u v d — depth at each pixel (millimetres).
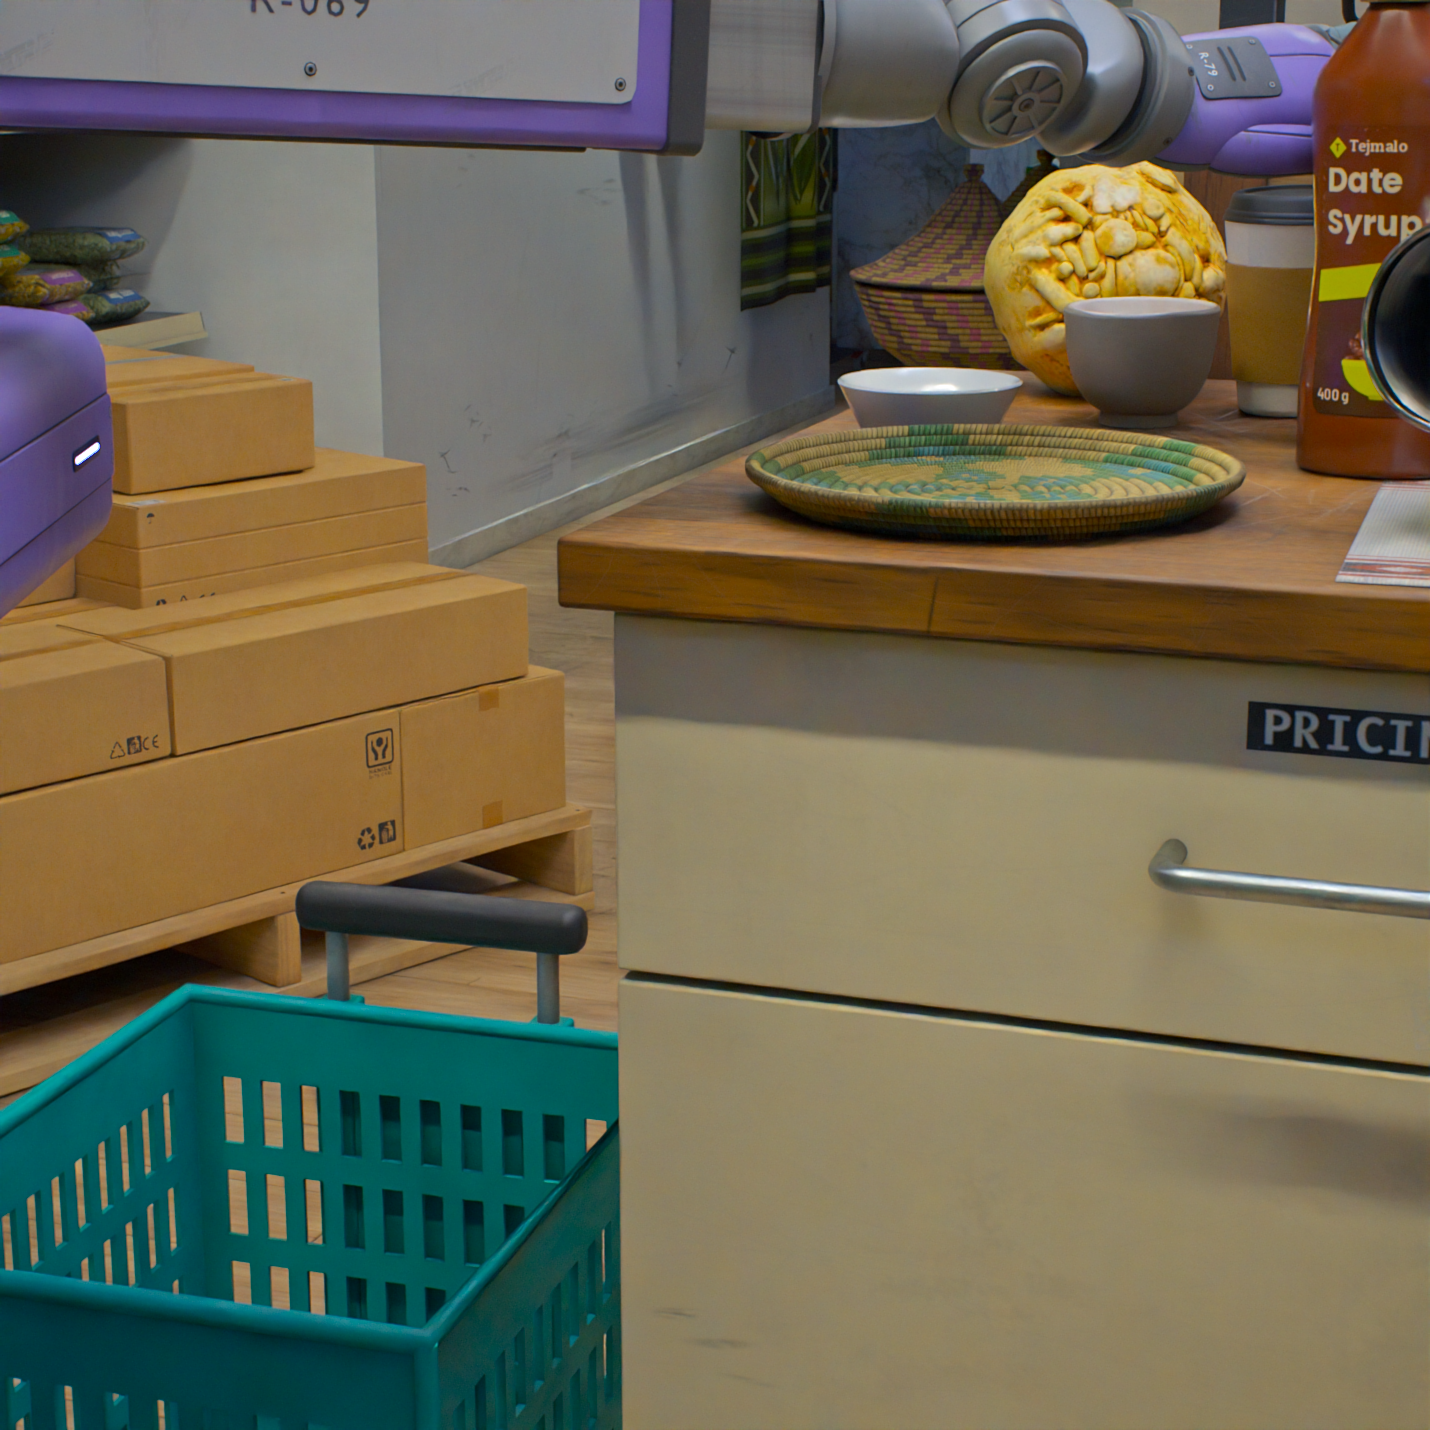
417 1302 1786
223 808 2929
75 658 2837
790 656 1090
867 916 1104
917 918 1097
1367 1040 1047
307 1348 1343
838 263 8012
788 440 1215
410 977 3094
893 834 1093
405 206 4981
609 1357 1598
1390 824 1025
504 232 5380
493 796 3211
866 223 7957
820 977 1117
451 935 1729
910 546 1075
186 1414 1372
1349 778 1026
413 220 5015
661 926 1136
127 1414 1741
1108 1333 1110
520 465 5540
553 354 5647
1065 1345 1118
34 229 4850
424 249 5065
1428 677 1008
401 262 4984
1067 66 1147
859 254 7985
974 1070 1104
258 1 968
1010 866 1079
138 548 3057
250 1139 1794
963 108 1145
